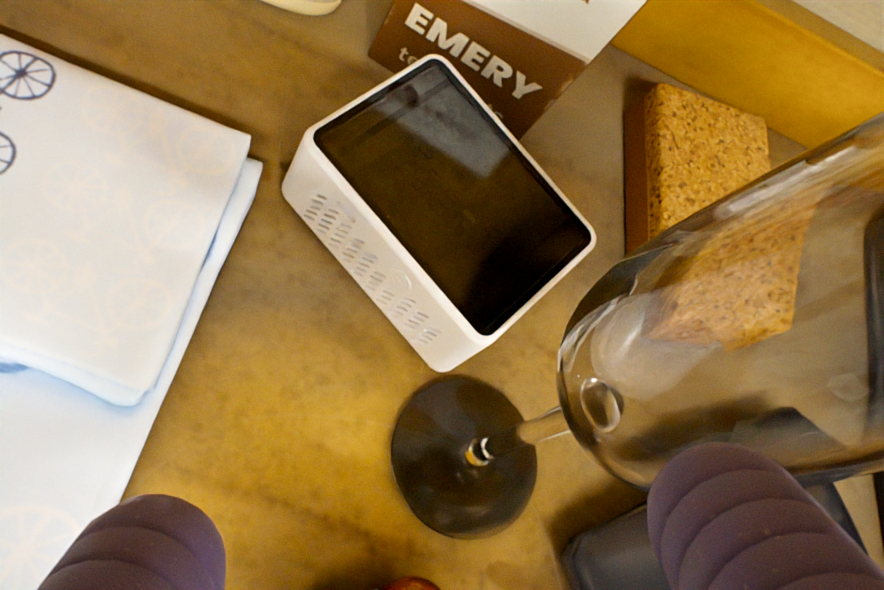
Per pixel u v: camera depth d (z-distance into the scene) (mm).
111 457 241
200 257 267
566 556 284
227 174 280
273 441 274
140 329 250
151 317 253
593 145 375
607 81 393
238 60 319
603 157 375
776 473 83
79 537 83
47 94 265
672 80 410
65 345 241
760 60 387
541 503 303
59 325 243
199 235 269
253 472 268
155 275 259
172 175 273
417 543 280
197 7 320
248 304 287
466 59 321
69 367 241
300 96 324
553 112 372
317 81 329
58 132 264
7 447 232
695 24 377
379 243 273
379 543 275
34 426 237
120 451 243
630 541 284
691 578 74
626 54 404
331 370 290
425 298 273
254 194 294
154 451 258
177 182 272
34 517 228
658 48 395
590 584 277
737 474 80
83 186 262
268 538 263
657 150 353
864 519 360
